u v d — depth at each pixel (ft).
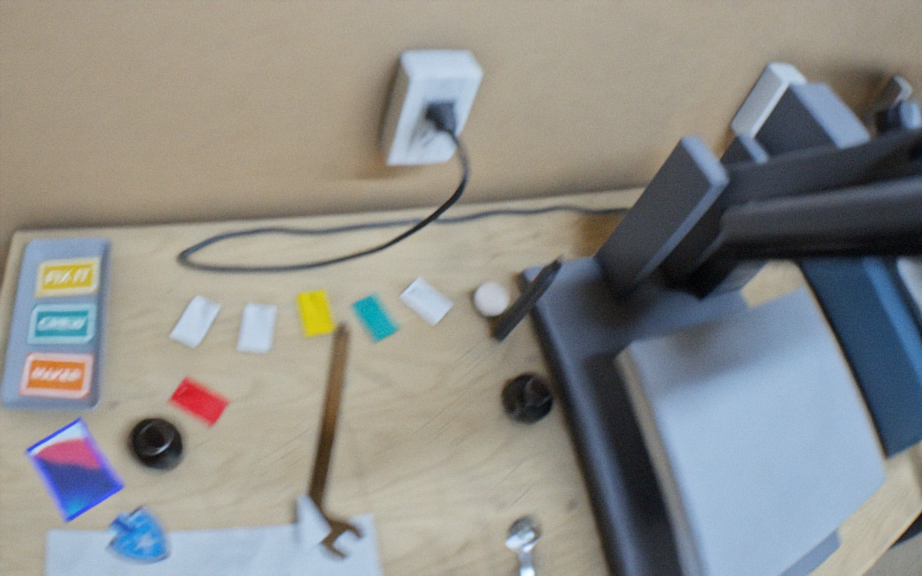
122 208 2.050
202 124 1.766
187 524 1.328
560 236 1.995
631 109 1.835
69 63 1.552
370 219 2.085
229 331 1.765
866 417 1.168
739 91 1.789
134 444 1.418
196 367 1.675
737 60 1.660
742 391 1.072
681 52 1.628
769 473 0.884
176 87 1.648
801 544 0.708
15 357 1.645
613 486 1.205
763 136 1.308
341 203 2.116
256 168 1.935
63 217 2.070
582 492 1.299
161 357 1.699
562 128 1.889
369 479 1.407
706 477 0.932
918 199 0.432
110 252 1.912
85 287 1.861
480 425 1.496
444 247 1.982
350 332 1.741
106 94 1.648
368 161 1.948
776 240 0.784
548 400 1.447
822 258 0.644
